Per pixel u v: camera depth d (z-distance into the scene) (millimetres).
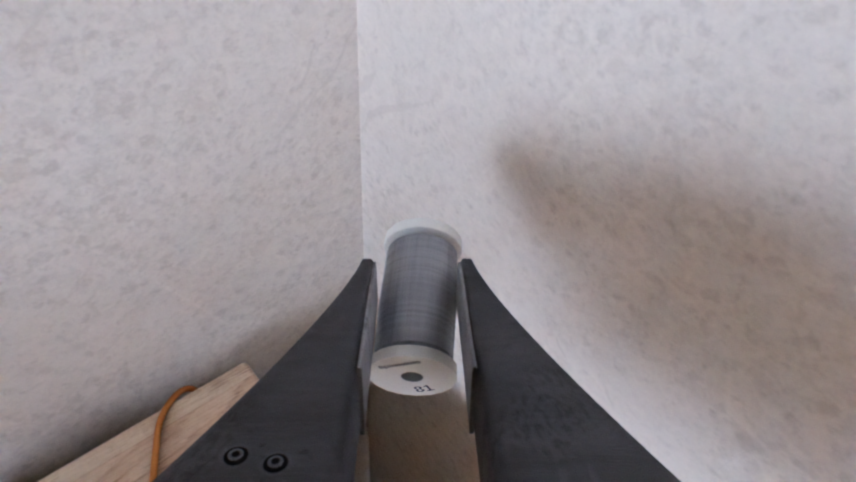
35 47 263
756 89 203
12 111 272
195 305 421
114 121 306
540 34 265
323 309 529
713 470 301
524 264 348
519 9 268
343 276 520
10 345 341
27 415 379
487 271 381
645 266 277
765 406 259
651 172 251
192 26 304
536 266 340
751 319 245
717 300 254
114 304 374
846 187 195
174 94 319
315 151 412
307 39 355
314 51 363
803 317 227
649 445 332
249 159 378
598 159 270
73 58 276
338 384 137
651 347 297
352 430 134
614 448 119
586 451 118
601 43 243
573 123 273
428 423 578
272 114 370
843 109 186
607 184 273
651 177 252
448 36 312
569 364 357
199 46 313
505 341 154
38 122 282
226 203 386
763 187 217
